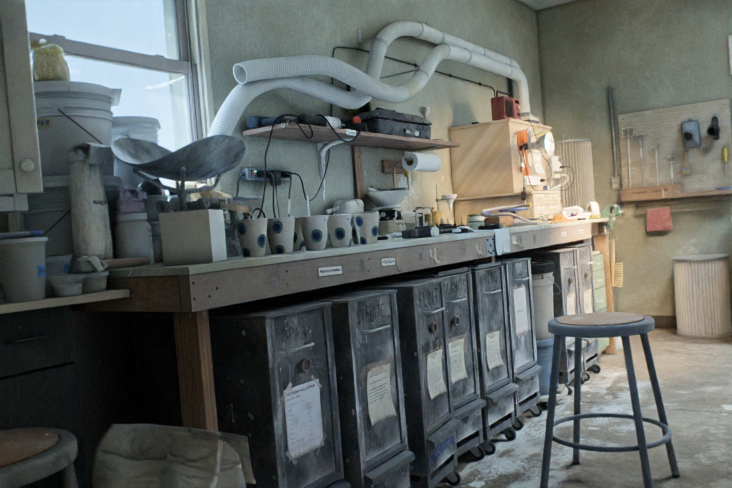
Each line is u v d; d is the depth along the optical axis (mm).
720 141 5240
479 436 2854
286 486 1865
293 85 3084
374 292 2232
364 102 3419
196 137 2816
